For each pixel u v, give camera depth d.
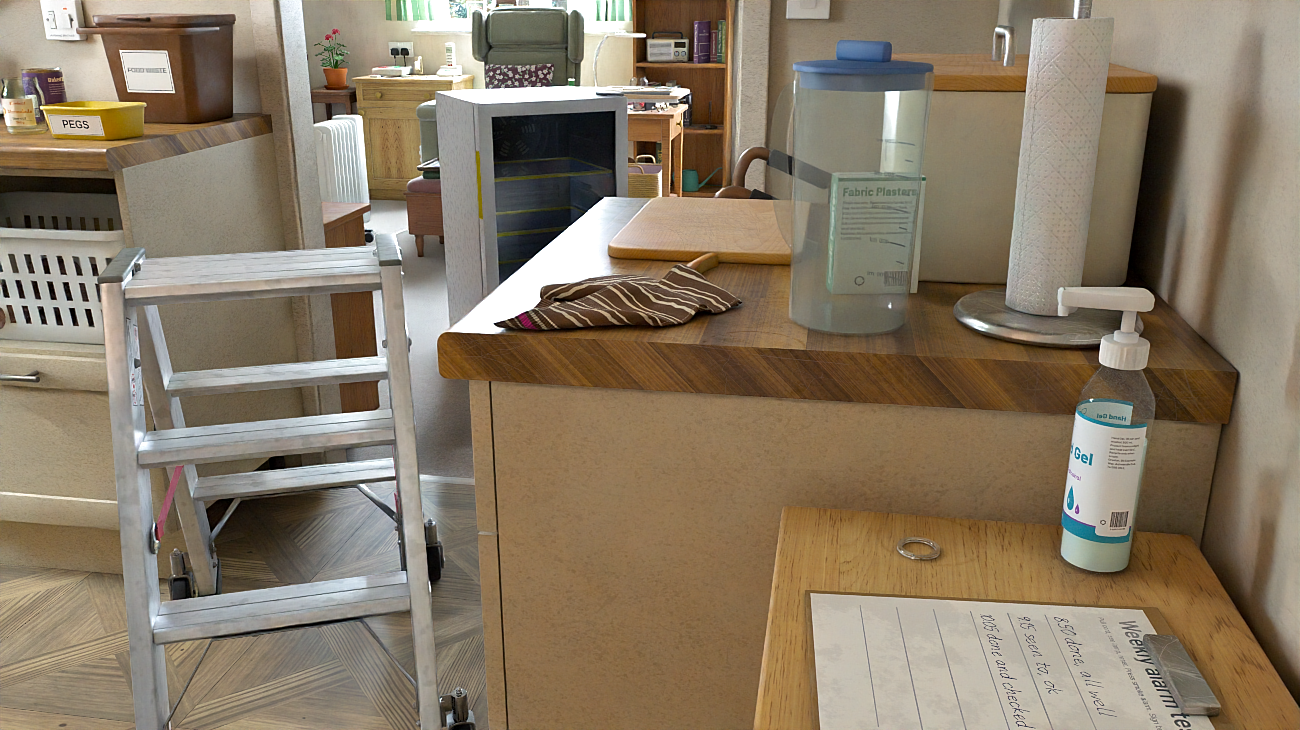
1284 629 0.686
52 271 2.081
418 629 1.648
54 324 2.127
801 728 0.592
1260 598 0.725
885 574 0.749
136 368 1.615
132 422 1.567
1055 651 0.655
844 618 0.690
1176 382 0.792
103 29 2.165
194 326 2.203
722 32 5.959
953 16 2.164
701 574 0.920
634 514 0.912
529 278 1.040
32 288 2.104
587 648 0.962
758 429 0.869
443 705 1.682
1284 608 0.687
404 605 1.651
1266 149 0.757
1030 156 0.845
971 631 0.675
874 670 0.637
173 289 1.595
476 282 3.444
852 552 0.779
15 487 2.204
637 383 0.863
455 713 1.699
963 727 0.587
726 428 0.874
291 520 2.539
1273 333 0.728
